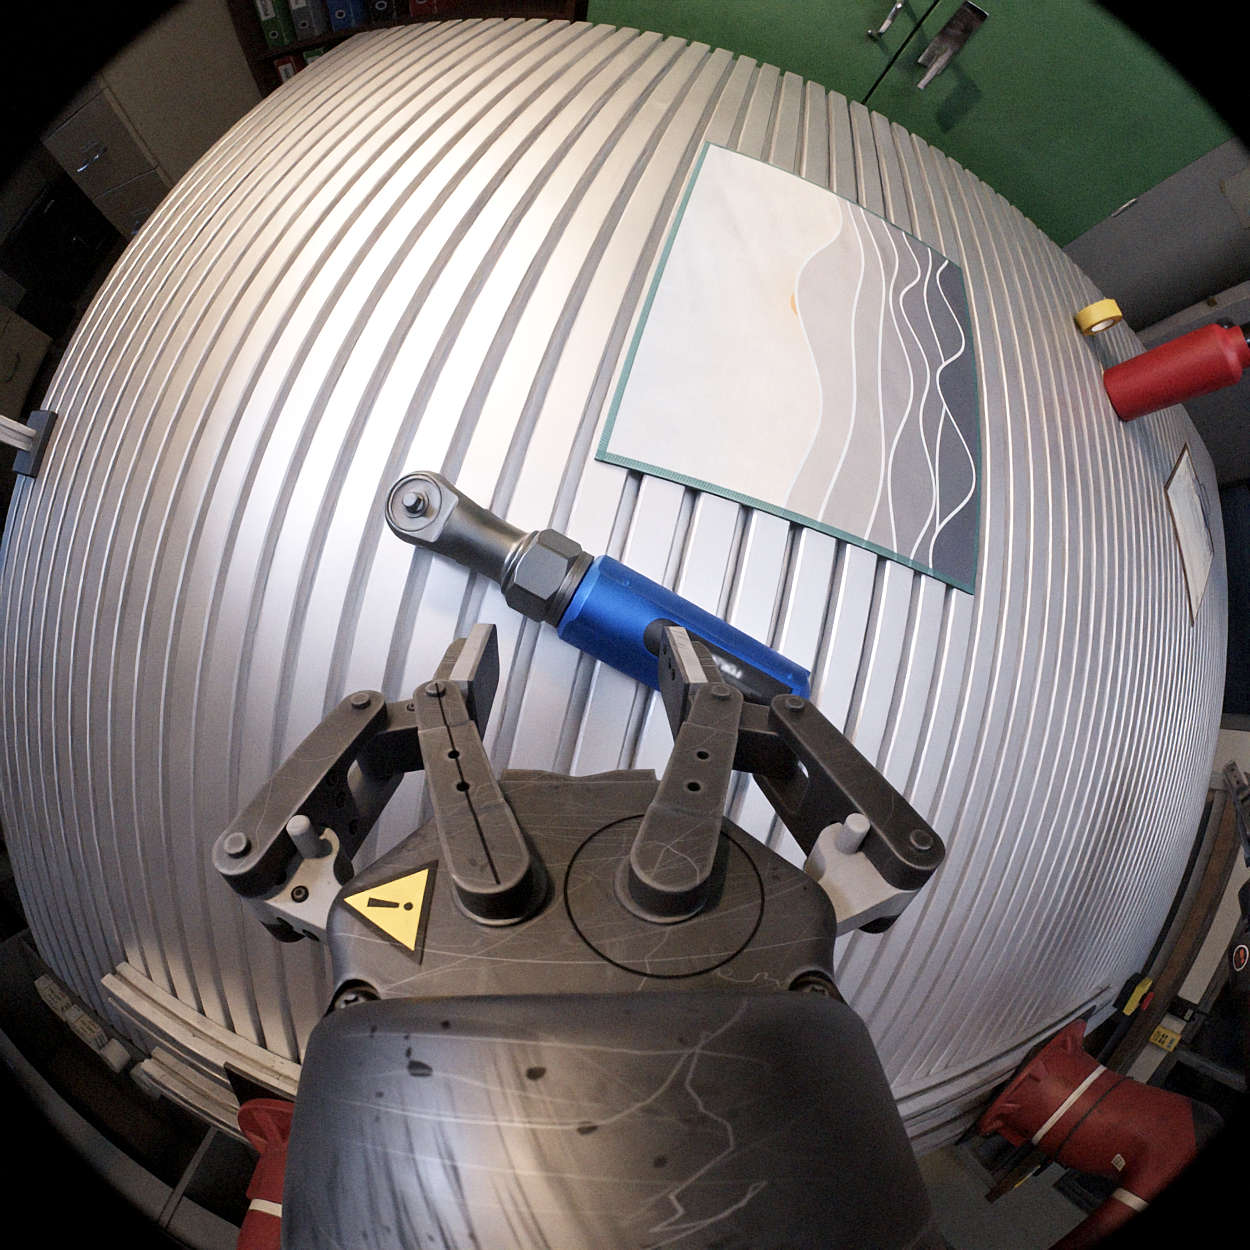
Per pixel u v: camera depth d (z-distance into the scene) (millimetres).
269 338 196
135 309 166
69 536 161
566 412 226
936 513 261
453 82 214
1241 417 422
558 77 241
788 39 275
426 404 225
